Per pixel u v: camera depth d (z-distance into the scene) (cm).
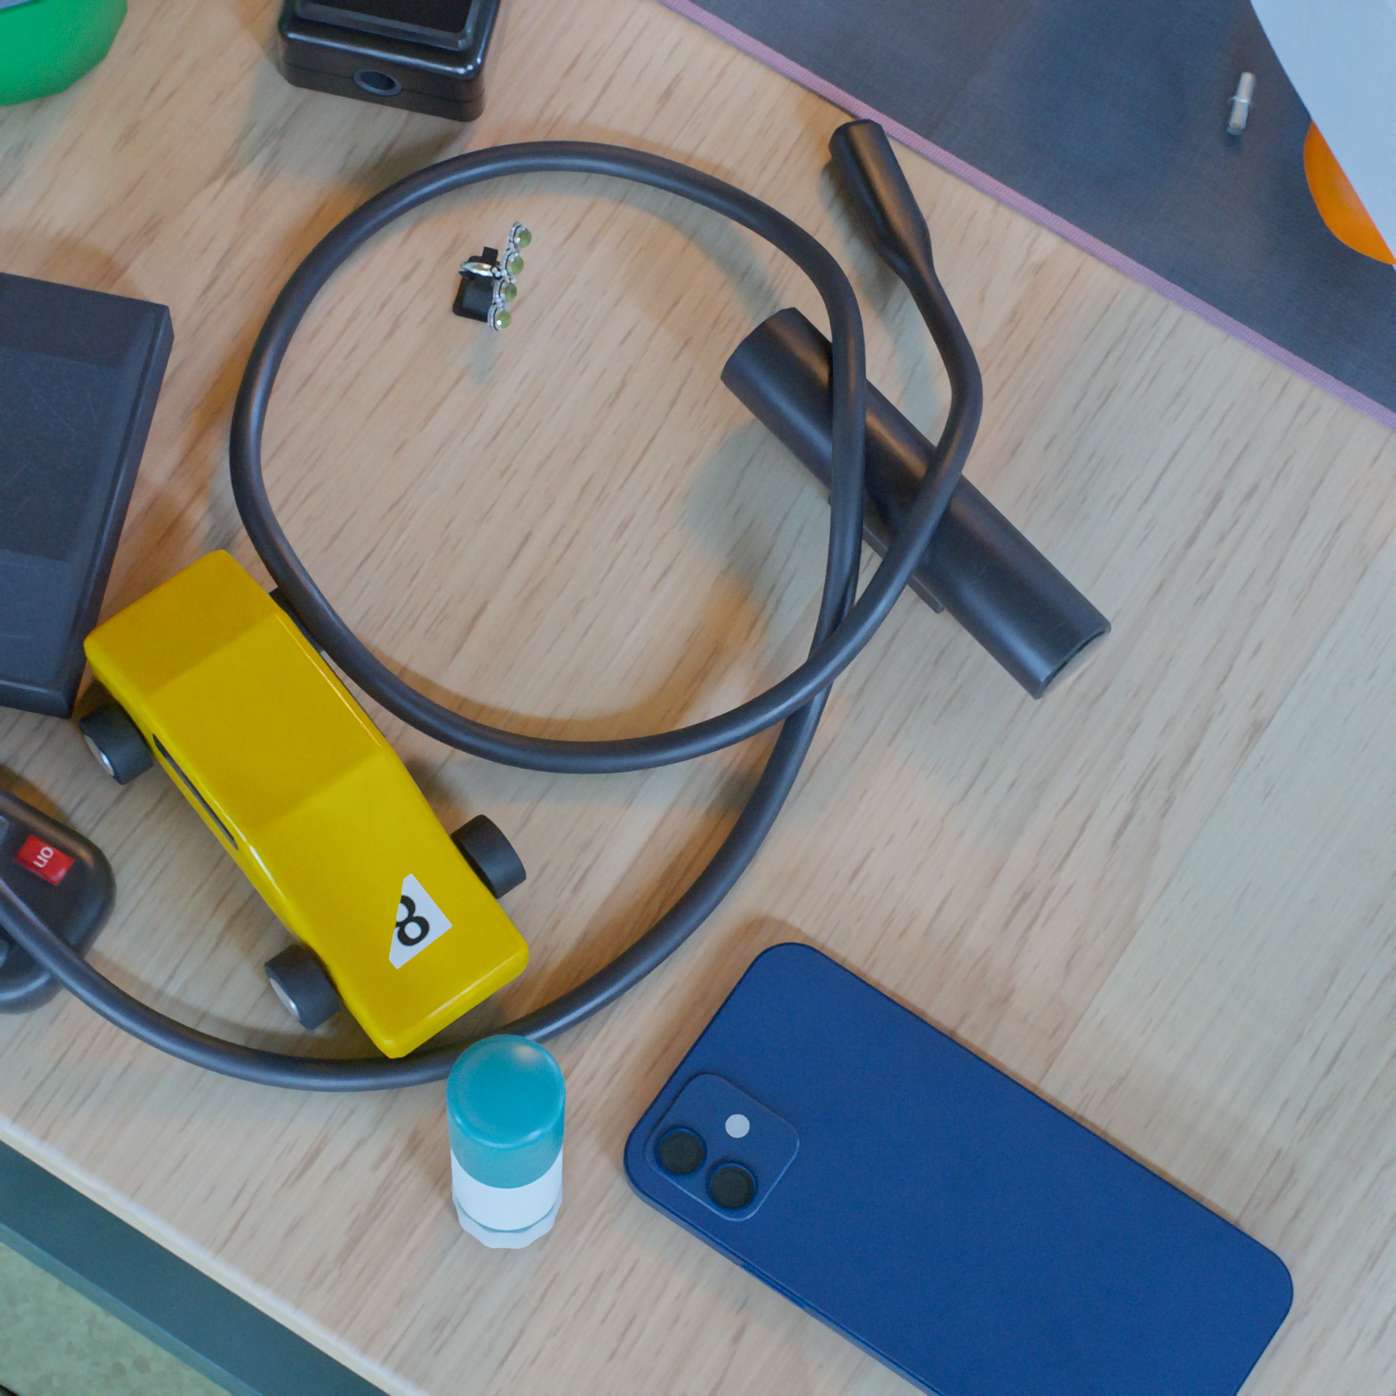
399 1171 94.9
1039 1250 94.0
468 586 99.9
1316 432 102.1
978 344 102.6
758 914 97.3
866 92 104.8
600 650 99.5
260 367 100.6
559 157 103.2
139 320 99.6
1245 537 101.1
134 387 98.9
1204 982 97.2
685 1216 94.0
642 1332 93.8
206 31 104.9
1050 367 102.5
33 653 96.6
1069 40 105.6
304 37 101.9
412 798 94.9
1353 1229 95.2
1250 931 97.6
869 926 97.3
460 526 100.4
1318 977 97.3
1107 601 100.4
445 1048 95.2
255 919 96.8
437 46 101.7
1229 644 100.1
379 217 102.5
